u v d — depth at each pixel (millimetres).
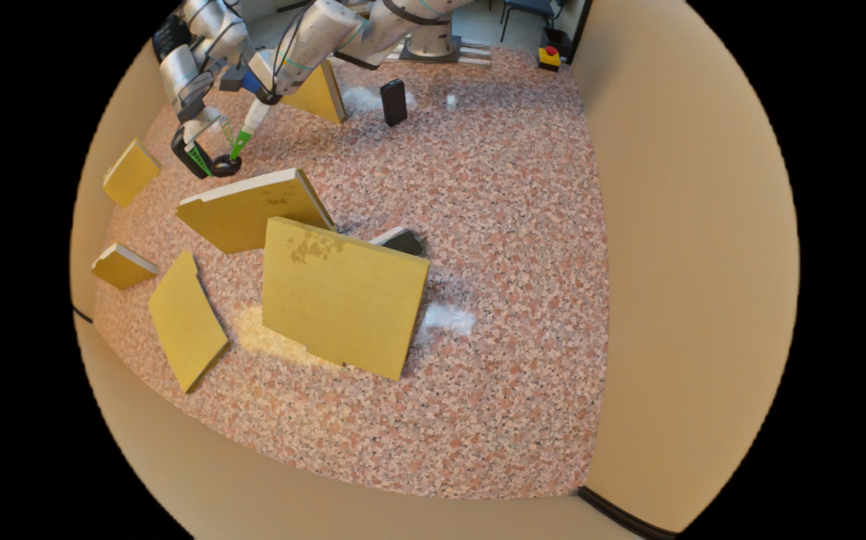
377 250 486
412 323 507
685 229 360
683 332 339
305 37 362
